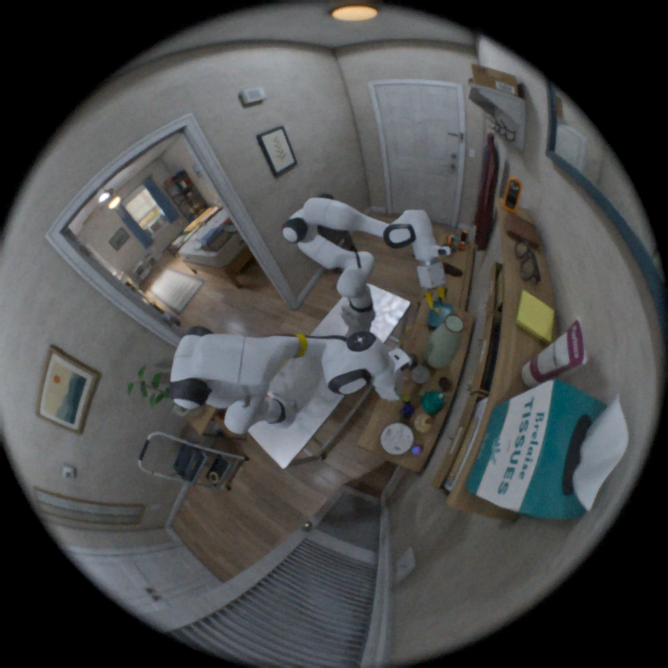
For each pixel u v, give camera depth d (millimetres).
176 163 3290
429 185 2045
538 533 62
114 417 819
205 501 1450
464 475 178
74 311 504
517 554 63
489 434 179
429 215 2455
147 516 1008
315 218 687
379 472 1353
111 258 3382
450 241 1575
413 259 2256
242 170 1067
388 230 617
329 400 1002
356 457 1453
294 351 549
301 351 551
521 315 234
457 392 817
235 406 677
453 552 178
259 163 1139
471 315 946
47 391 340
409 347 960
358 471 1394
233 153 934
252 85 625
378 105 1306
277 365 455
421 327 992
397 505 729
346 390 511
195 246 2535
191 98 430
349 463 1441
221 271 2497
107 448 746
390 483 1215
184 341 441
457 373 838
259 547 1153
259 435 990
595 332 108
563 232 187
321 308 2217
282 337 515
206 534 1244
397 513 647
